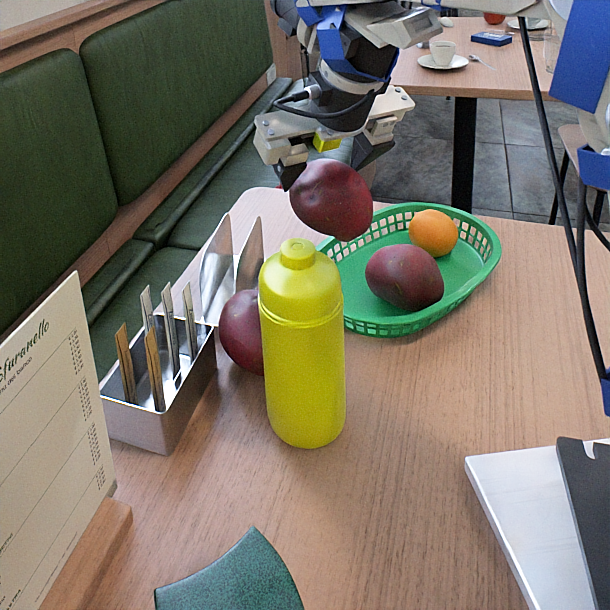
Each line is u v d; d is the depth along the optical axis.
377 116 0.552
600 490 0.434
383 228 0.817
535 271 0.707
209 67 1.814
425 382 0.566
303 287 0.469
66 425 0.413
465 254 0.746
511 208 2.180
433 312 0.606
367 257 0.756
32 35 1.092
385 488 0.471
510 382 0.558
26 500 0.377
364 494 0.468
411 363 0.589
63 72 1.189
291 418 0.500
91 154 1.253
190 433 0.533
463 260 0.735
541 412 0.525
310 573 0.418
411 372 0.578
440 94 1.339
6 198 1.025
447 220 0.738
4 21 1.094
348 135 0.527
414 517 0.448
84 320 0.428
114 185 1.362
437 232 0.724
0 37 1.029
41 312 0.384
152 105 1.492
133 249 1.321
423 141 2.775
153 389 0.517
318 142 0.526
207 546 0.440
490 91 1.299
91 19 1.319
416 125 2.956
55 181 1.143
